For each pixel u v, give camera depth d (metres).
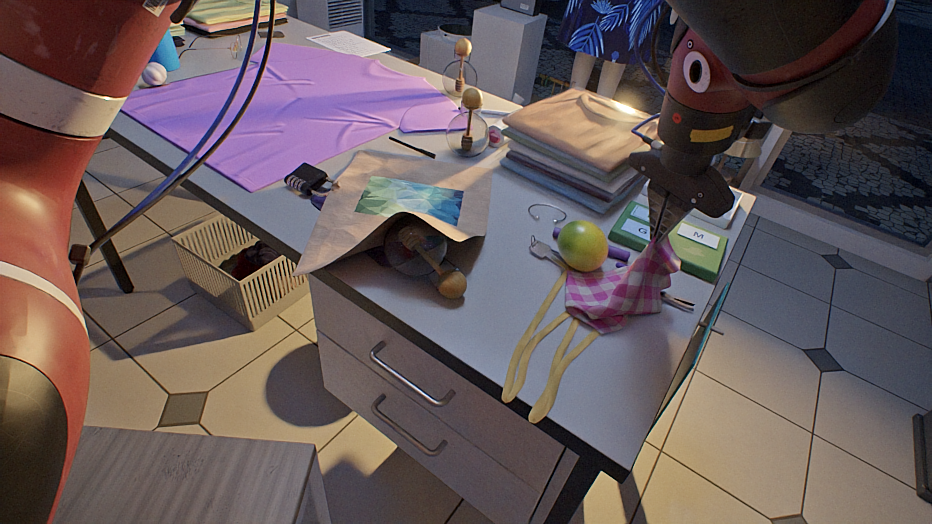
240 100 1.046
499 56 2.584
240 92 1.077
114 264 1.594
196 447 0.533
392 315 0.633
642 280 0.643
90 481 0.494
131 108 0.959
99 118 0.302
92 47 0.269
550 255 0.757
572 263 0.721
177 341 1.561
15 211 0.271
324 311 0.755
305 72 1.210
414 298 0.659
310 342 1.622
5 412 0.194
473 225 0.796
